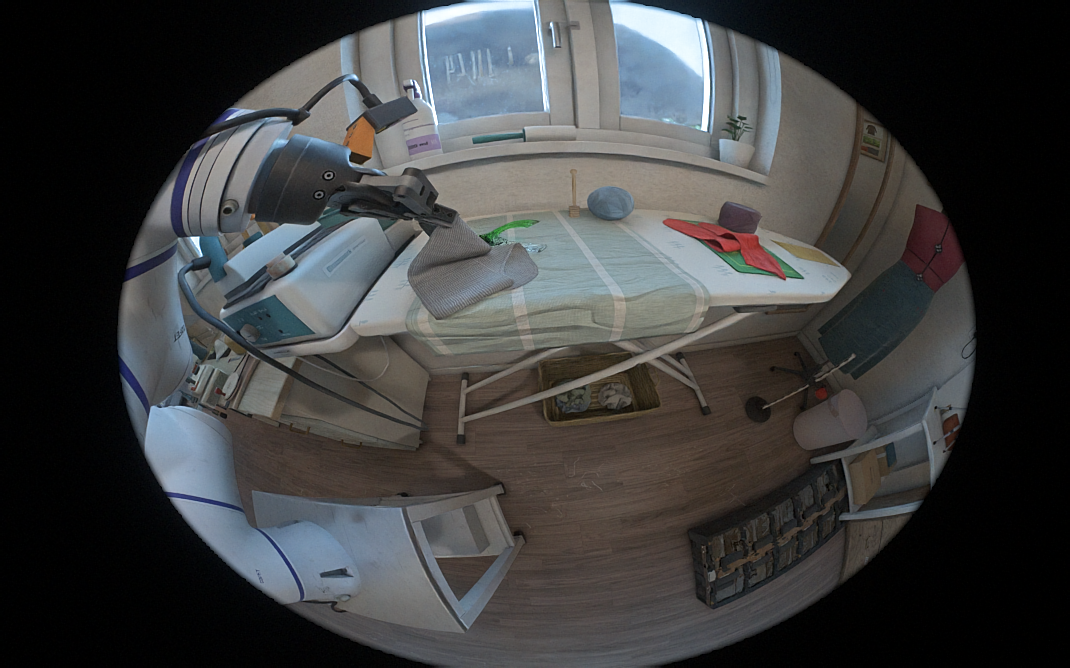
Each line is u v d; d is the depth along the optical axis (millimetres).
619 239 304
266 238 147
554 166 381
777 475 616
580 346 1041
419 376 1009
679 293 210
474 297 204
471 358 1055
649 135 345
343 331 220
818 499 356
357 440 631
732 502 589
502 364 1118
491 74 192
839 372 810
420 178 106
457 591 356
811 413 685
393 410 751
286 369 199
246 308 147
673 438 863
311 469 711
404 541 171
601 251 277
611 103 281
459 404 1042
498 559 350
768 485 595
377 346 733
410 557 152
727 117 227
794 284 232
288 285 153
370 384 658
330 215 270
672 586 328
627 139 362
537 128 296
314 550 89
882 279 319
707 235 318
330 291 217
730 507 574
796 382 951
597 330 231
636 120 323
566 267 250
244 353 332
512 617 251
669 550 486
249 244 134
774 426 803
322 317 206
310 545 93
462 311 204
